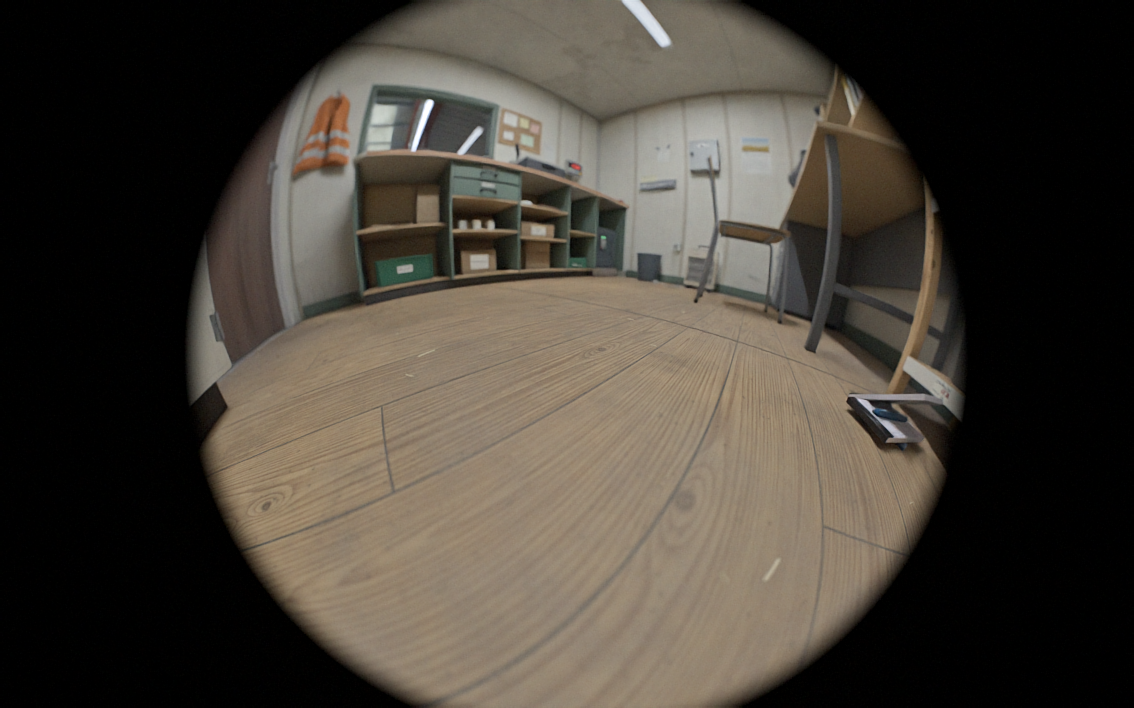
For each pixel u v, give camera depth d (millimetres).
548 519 114
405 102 2908
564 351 365
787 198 1039
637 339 433
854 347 542
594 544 99
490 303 755
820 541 56
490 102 1039
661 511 118
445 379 264
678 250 1966
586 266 2214
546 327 487
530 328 477
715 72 637
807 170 351
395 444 150
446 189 1002
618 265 2543
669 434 189
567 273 2019
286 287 538
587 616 58
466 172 971
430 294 1096
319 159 410
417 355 329
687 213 1776
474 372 287
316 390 190
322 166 458
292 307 616
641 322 559
